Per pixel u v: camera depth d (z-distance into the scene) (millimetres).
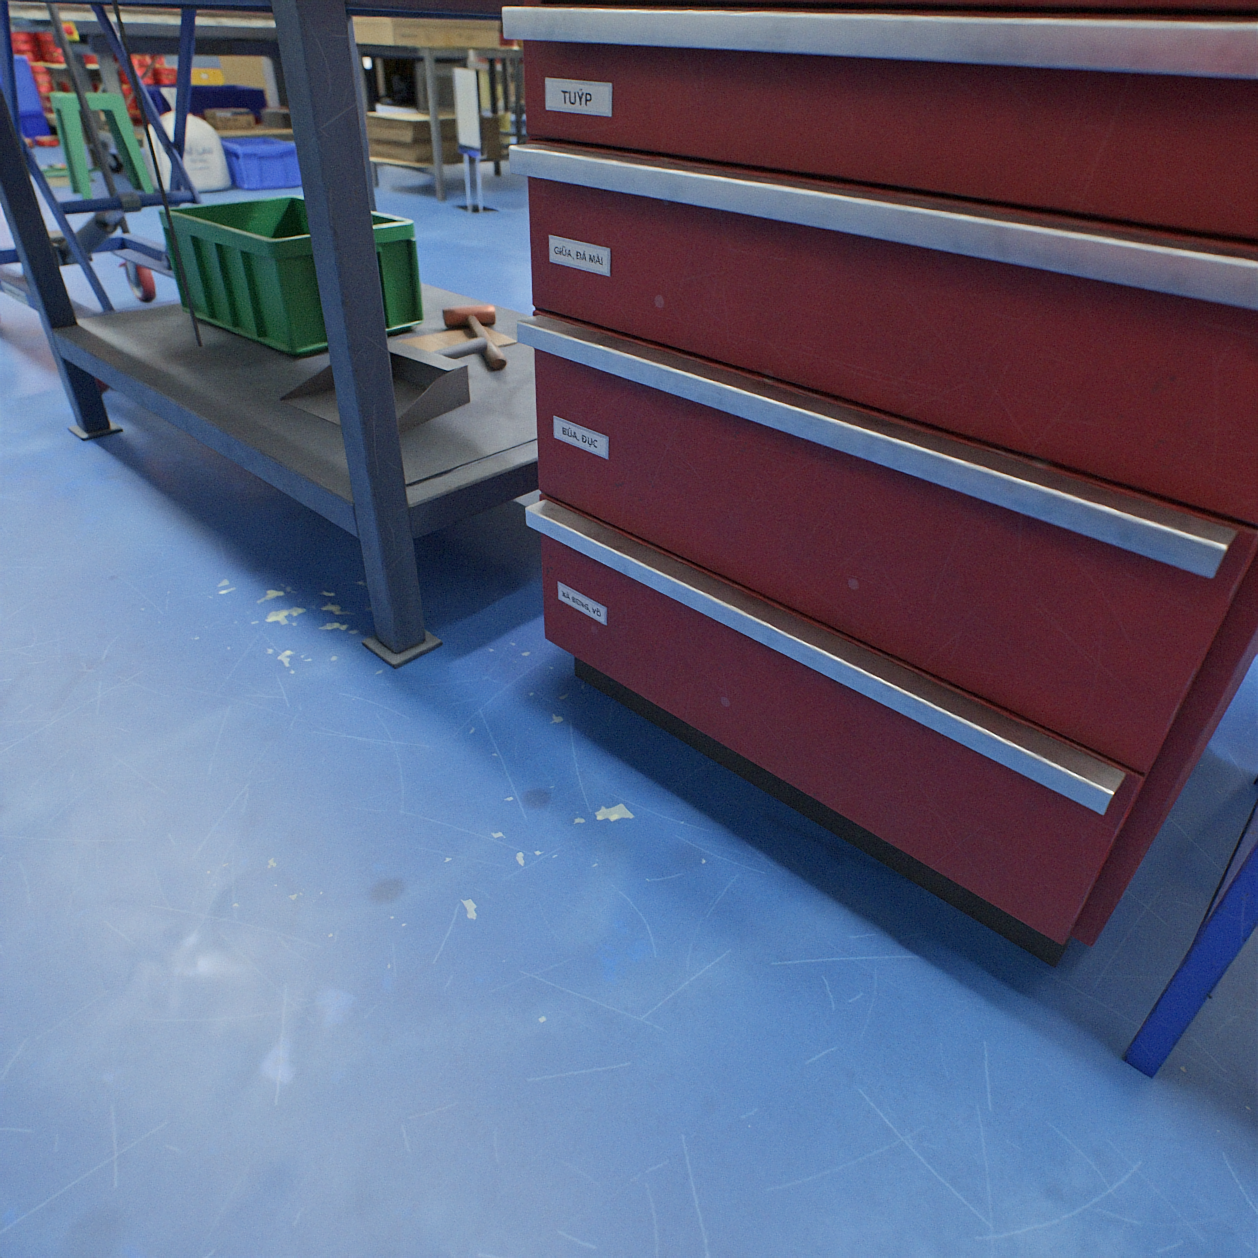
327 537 1480
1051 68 503
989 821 754
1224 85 455
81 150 3924
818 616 791
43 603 1286
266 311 1571
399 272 1661
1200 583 562
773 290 686
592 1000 792
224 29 4404
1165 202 492
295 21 797
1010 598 657
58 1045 737
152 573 1366
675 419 811
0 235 3376
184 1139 679
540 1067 739
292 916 854
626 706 1135
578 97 734
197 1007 771
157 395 1423
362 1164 669
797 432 690
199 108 5012
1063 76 501
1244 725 1151
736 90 639
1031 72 510
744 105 639
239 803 974
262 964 809
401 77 5486
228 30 4417
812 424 677
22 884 871
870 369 658
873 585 737
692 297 742
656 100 687
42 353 2225
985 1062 755
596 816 979
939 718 709
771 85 619
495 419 1355
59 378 2078
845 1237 640
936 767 769
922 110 559
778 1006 794
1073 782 649
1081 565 610
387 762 1037
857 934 861
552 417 926
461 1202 650
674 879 910
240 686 1144
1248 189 466
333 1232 630
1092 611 618
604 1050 753
